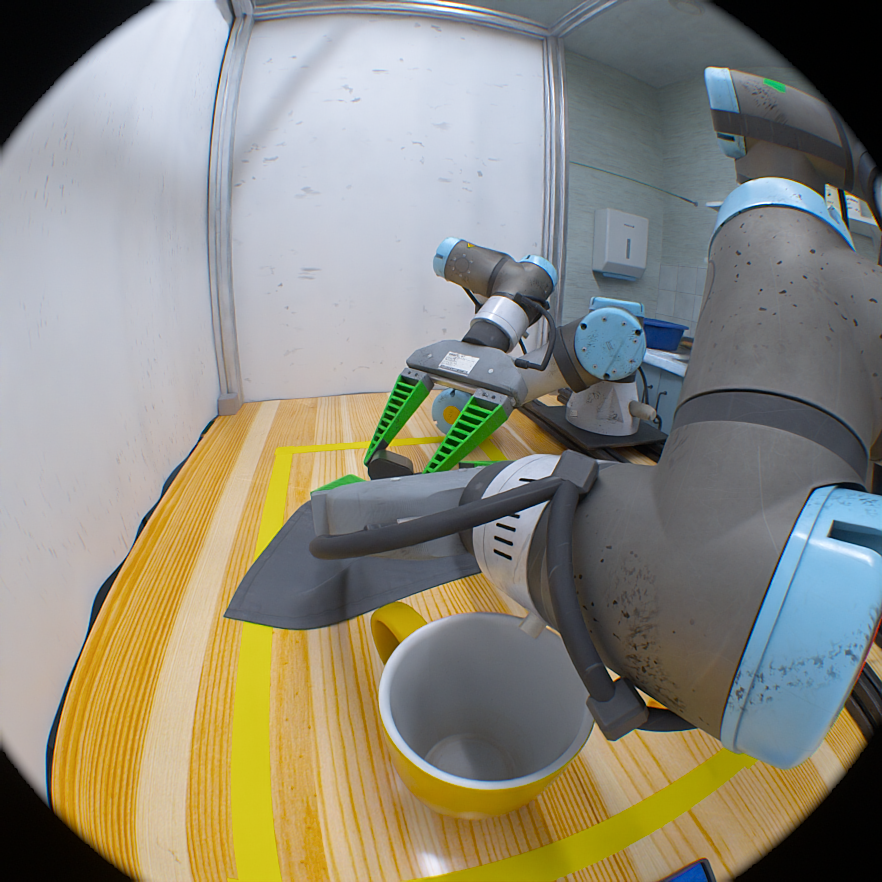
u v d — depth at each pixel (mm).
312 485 501
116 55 143
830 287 59
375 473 399
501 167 749
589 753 190
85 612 246
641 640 72
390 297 818
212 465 543
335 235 734
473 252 493
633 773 170
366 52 566
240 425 696
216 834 124
